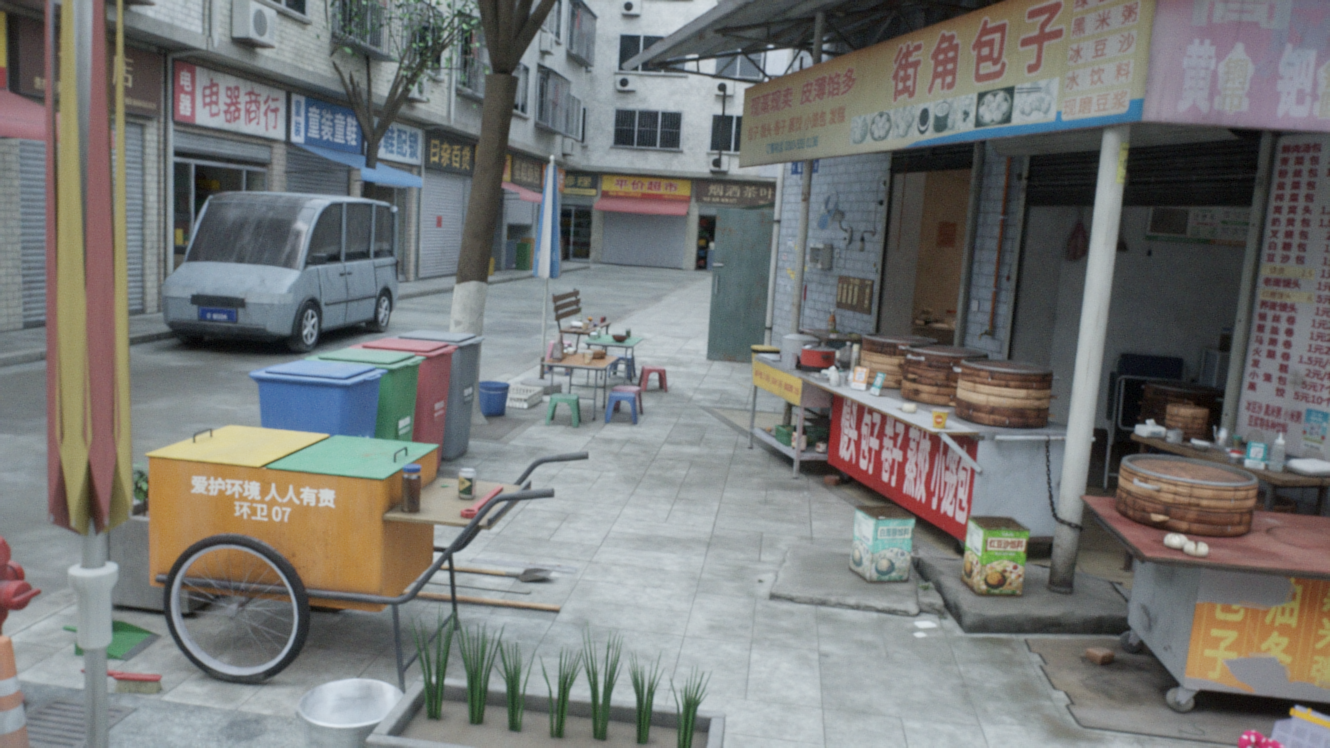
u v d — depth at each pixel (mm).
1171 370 7585
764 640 4468
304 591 3662
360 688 3228
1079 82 4925
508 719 2789
